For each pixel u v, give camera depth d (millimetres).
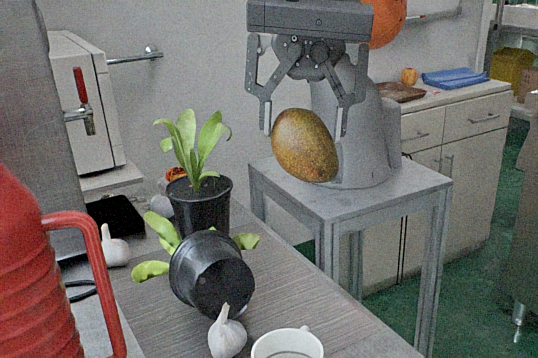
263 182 1352
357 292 1796
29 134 819
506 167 3612
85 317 808
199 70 1889
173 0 1745
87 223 508
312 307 810
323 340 743
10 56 763
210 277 712
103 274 538
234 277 729
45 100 811
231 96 1995
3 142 804
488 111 2261
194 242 757
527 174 1908
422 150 2151
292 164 610
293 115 603
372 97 1190
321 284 863
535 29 3686
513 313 2166
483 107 2234
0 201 451
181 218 950
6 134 802
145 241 1008
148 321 793
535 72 3949
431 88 2266
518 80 4237
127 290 866
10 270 462
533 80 3982
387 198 1188
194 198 932
